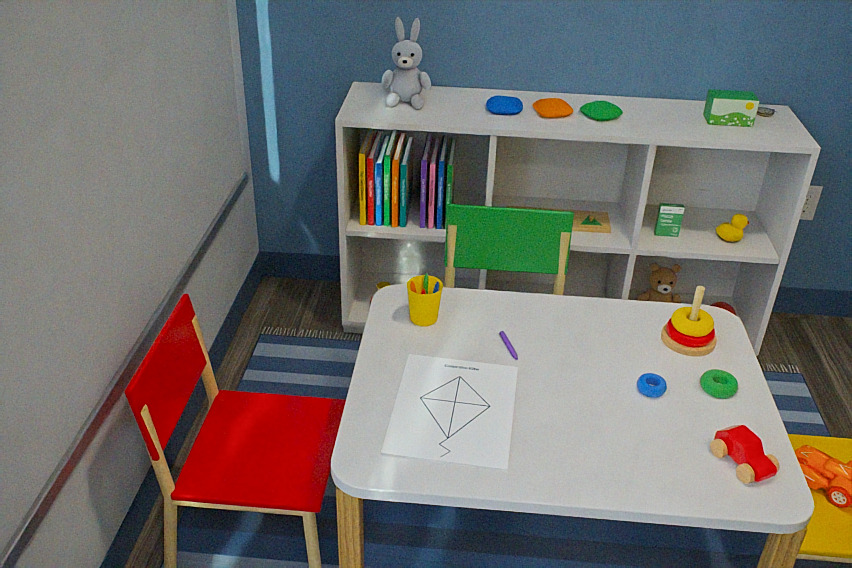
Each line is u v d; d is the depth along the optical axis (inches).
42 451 53.59
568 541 75.07
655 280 98.31
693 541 75.46
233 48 92.61
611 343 67.39
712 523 52.49
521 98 92.58
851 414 91.08
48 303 52.99
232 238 97.17
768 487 54.54
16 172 48.32
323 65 95.30
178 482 65.12
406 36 92.72
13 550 50.02
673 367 64.97
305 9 92.08
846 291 105.01
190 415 86.16
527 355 65.75
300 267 110.09
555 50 92.14
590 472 55.24
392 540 74.63
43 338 52.74
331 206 104.99
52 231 52.87
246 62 95.89
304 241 108.08
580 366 64.76
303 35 93.65
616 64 92.39
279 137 100.55
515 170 99.45
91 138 57.25
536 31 91.21
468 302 71.83
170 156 71.94
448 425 58.35
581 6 89.39
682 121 88.06
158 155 69.26
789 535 53.31
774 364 98.14
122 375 64.04
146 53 65.43
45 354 53.12
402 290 73.13
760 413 60.68
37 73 49.77
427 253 106.64
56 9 51.44
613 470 55.45
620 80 93.30
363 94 92.30
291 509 63.72
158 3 67.01
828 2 87.04
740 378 64.04
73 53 53.91
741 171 97.08
